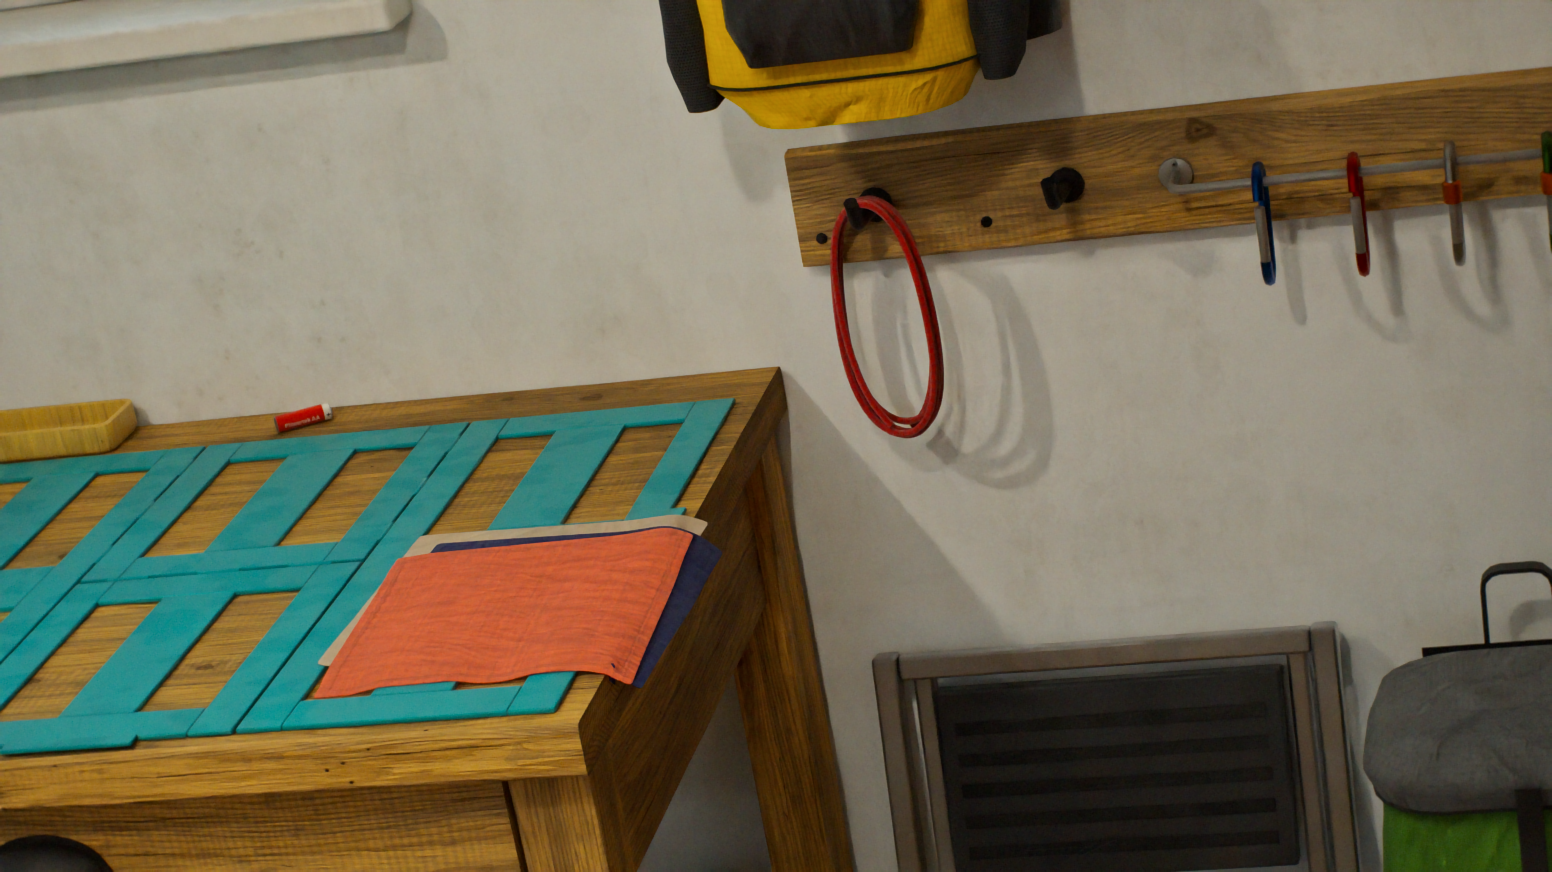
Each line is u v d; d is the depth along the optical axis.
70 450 2.935
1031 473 2.851
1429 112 2.639
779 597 2.853
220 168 2.892
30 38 2.829
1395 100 2.641
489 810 2.297
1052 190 2.627
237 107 2.867
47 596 2.608
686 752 2.575
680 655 2.581
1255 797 2.851
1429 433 2.767
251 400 2.971
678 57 2.556
